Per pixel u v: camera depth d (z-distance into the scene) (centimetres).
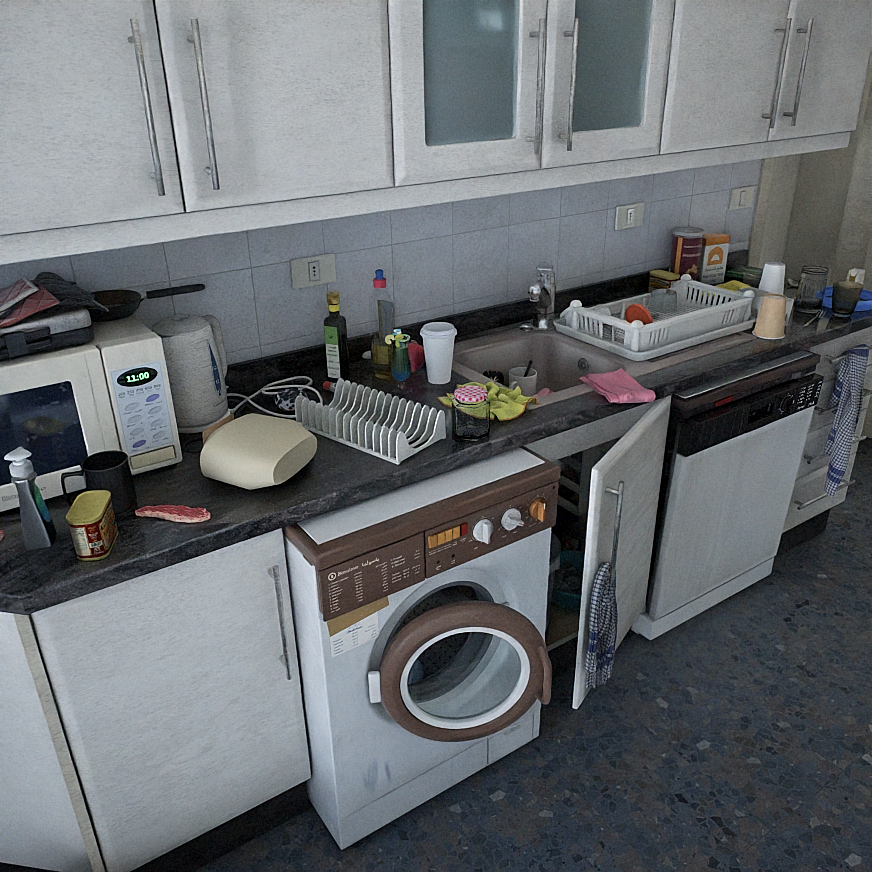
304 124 154.6
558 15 178.0
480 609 163.1
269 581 158.4
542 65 175.6
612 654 202.7
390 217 212.7
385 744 179.5
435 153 173.1
